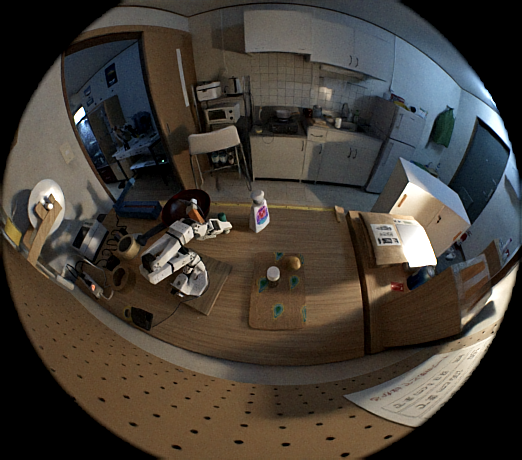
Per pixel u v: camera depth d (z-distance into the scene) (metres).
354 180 1.848
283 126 1.474
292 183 2.053
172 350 0.285
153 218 0.640
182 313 0.411
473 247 0.845
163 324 0.380
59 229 0.360
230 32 0.912
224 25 0.818
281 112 1.567
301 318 0.399
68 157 0.361
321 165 1.762
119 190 2.237
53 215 0.159
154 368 0.101
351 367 0.227
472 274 0.168
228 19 0.745
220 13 0.647
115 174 2.259
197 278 0.462
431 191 0.693
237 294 0.456
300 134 1.518
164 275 0.302
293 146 1.623
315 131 1.449
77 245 0.416
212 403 0.067
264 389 0.115
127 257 0.501
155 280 0.278
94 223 0.506
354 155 1.578
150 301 0.424
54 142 0.230
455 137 1.010
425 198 0.736
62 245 0.376
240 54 1.172
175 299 0.438
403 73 0.857
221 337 0.371
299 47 0.823
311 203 1.819
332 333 0.363
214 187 2.055
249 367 0.288
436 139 1.249
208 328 0.387
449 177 1.410
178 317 0.401
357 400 0.057
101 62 0.601
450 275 0.151
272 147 1.661
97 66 0.620
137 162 2.159
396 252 0.439
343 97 1.456
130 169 2.180
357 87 1.295
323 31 0.677
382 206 1.170
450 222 0.644
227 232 0.591
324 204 1.805
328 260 0.514
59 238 0.357
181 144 1.465
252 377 0.212
